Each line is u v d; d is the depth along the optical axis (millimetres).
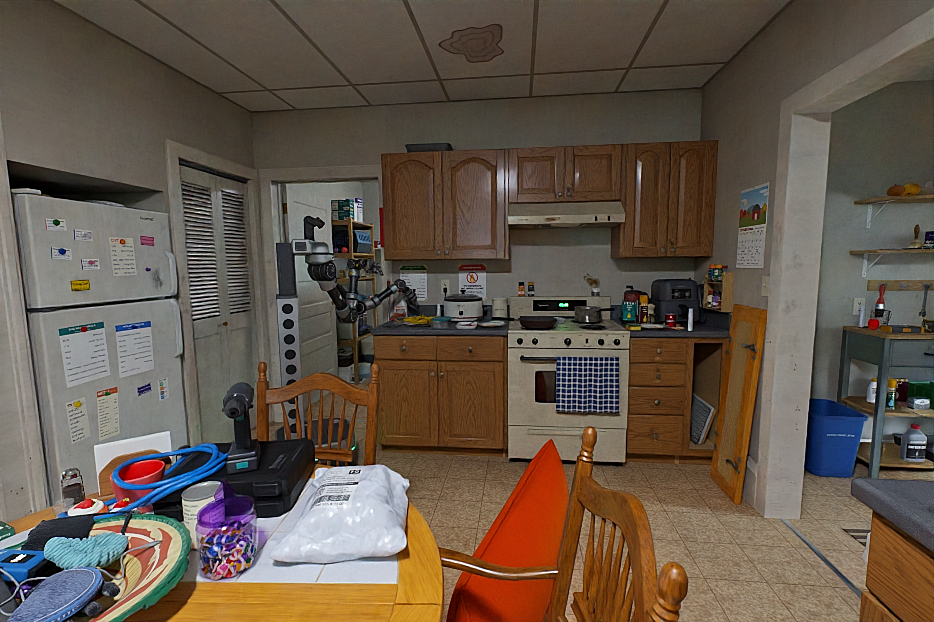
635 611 594
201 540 825
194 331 2895
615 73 2805
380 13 2106
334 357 4625
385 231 3104
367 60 2591
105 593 680
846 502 2387
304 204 3967
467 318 3126
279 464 1086
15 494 1828
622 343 2677
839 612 1645
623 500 725
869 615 826
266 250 3539
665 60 2631
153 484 971
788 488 2224
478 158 2981
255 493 989
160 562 763
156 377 2494
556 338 2720
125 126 2353
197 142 2878
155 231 2486
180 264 2712
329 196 4873
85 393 2087
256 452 1077
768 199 2245
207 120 2970
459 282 3407
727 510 2323
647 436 2755
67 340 2003
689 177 2836
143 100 2465
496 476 2721
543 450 1990
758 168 2339
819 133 2028
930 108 2699
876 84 1697
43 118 1948
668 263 3215
